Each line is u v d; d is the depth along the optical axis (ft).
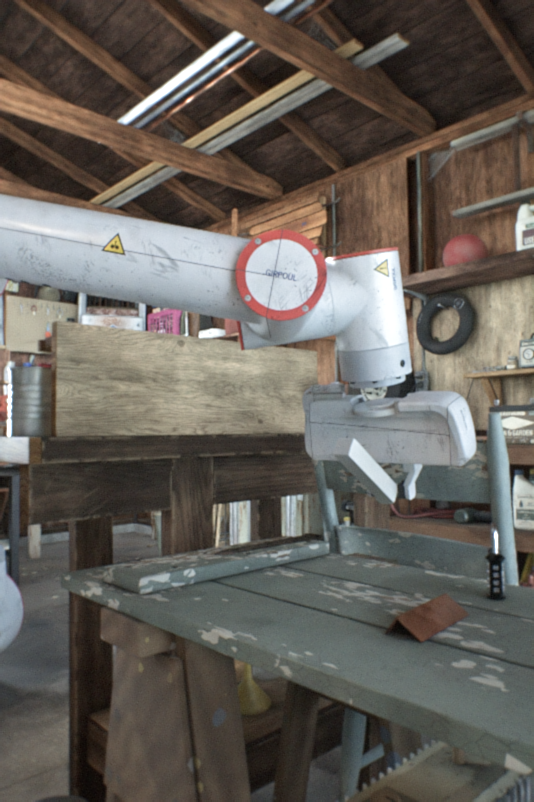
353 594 2.239
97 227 1.754
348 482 3.441
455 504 10.570
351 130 11.716
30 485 2.876
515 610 2.010
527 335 9.374
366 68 9.880
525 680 1.444
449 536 8.548
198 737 2.103
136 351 3.211
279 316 1.722
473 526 8.292
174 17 9.766
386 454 2.265
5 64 11.867
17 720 6.001
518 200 9.409
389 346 2.132
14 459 2.924
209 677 2.186
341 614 1.996
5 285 2.499
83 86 12.202
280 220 12.716
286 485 4.016
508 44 8.950
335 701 3.240
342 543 3.586
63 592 10.869
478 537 8.227
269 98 10.418
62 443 2.913
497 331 9.735
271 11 8.256
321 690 1.529
